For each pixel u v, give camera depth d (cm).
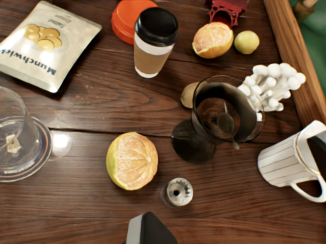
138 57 35.5
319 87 40.5
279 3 51.5
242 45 45.0
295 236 33.7
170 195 28.4
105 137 34.1
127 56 41.5
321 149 5.6
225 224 32.3
